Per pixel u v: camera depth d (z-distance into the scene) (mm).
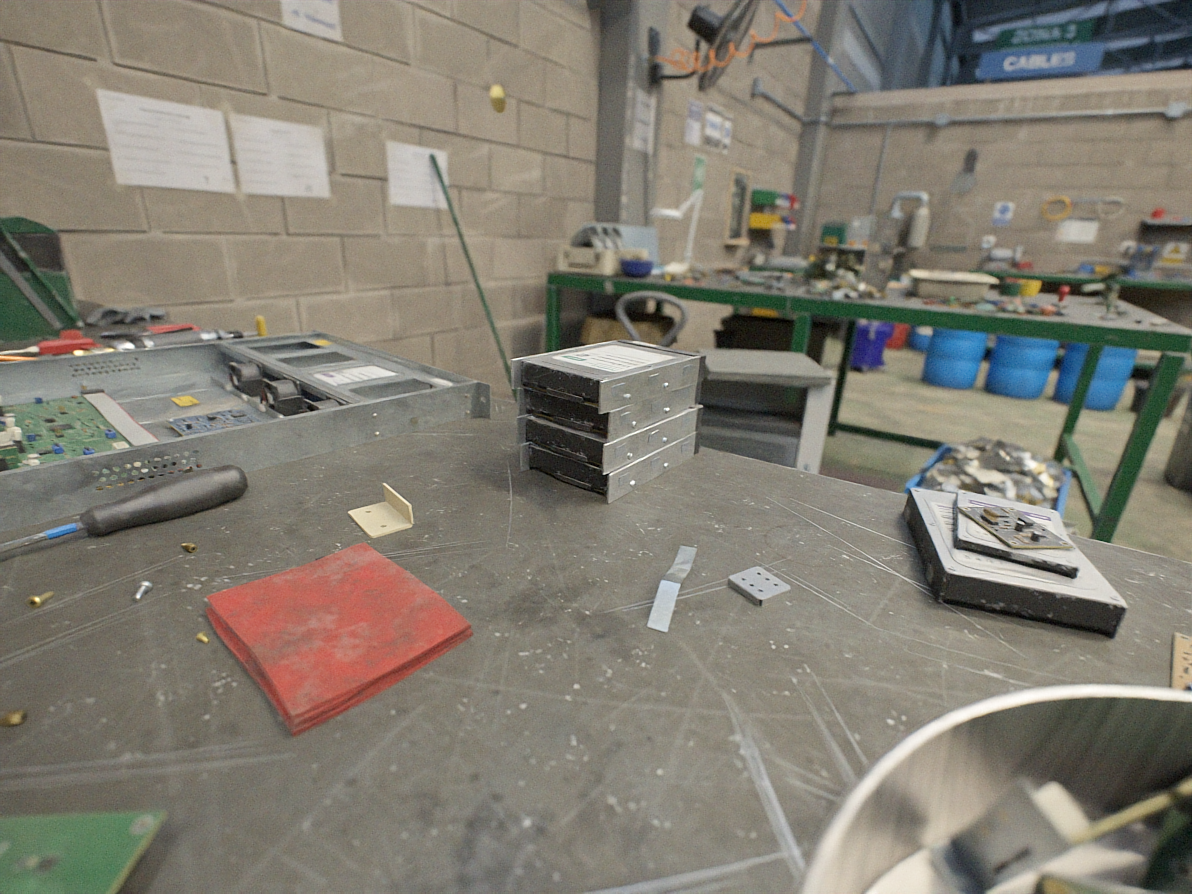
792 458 1728
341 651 315
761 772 267
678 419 590
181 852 223
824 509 528
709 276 2937
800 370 1626
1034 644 362
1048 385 4914
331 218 2052
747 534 478
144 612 354
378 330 2319
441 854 227
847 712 303
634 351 604
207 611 351
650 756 273
